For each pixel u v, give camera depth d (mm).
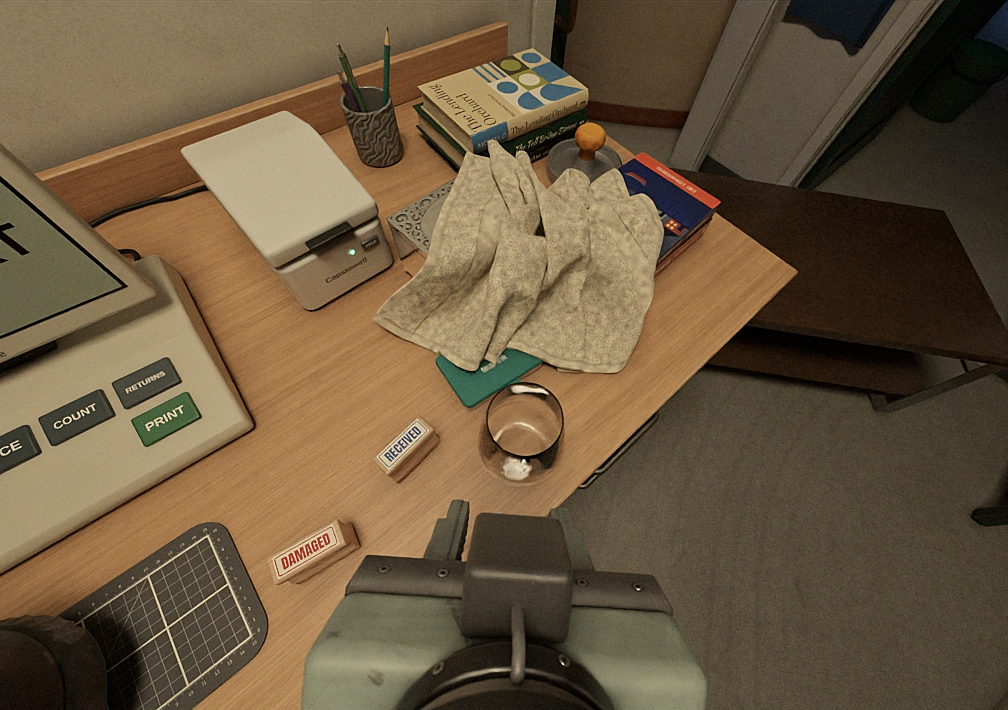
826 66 1487
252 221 411
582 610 131
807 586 1196
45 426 372
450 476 418
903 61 1418
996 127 2546
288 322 492
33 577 352
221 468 406
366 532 388
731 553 1225
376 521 393
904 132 2440
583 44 1957
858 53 1403
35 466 364
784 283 583
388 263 531
